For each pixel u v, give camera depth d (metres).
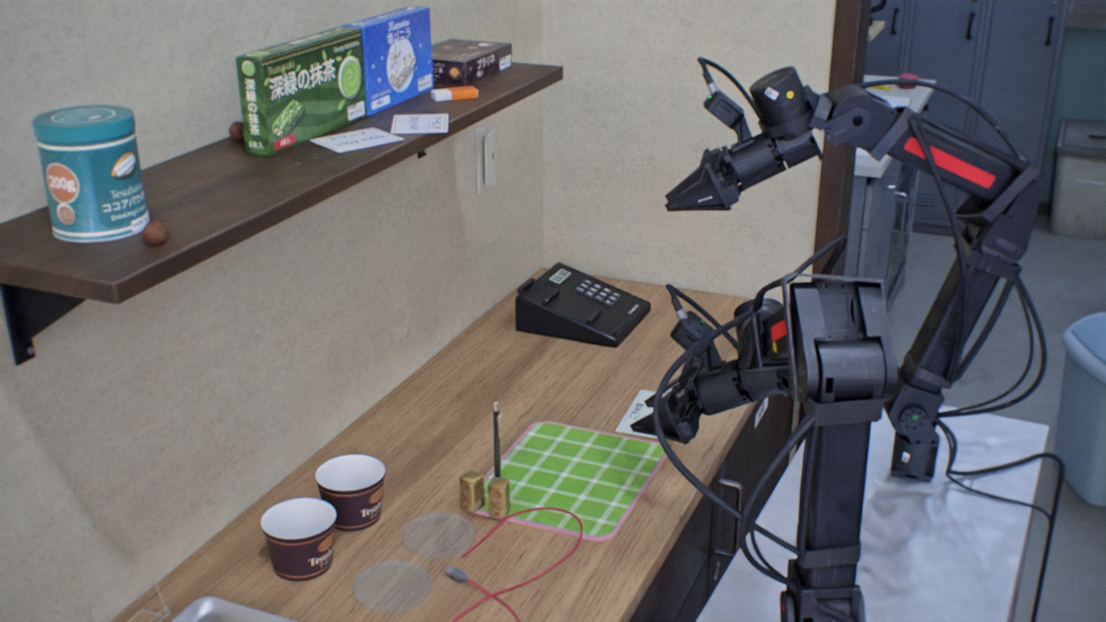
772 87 1.440
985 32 4.815
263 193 1.254
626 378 1.997
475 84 1.741
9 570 1.253
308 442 1.755
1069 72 5.191
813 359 1.105
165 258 1.077
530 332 2.165
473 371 2.024
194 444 1.508
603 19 2.246
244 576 1.487
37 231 1.144
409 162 1.905
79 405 1.311
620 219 2.387
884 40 4.982
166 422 1.451
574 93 2.325
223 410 1.553
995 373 3.940
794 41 2.120
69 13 1.212
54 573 1.315
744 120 1.491
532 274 2.447
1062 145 5.058
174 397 1.458
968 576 1.446
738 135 1.486
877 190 3.437
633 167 2.334
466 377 2.003
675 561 1.653
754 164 1.482
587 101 2.321
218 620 1.404
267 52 1.368
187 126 1.404
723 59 2.183
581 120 2.341
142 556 1.448
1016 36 4.775
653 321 2.217
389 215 1.872
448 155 2.024
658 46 2.223
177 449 1.478
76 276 1.037
